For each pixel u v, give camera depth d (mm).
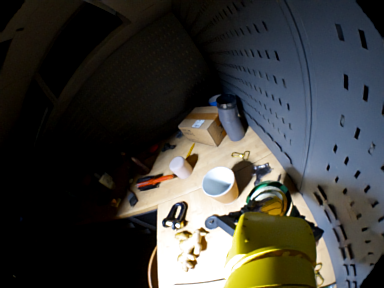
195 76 753
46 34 210
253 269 56
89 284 1067
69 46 360
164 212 532
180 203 503
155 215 691
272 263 53
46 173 1073
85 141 926
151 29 545
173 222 426
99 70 635
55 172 1104
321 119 126
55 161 1006
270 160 441
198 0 204
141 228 829
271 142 407
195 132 662
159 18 510
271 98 255
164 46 621
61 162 1025
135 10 293
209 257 317
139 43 587
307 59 95
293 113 197
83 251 1610
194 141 758
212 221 394
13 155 550
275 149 396
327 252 135
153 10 372
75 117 786
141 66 675
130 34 508
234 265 80
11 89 204
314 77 102
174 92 802
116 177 1004
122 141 975
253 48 194
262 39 150
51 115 553
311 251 59
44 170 1057
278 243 83
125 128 912
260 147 504
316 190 198
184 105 863
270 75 204
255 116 444
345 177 99
